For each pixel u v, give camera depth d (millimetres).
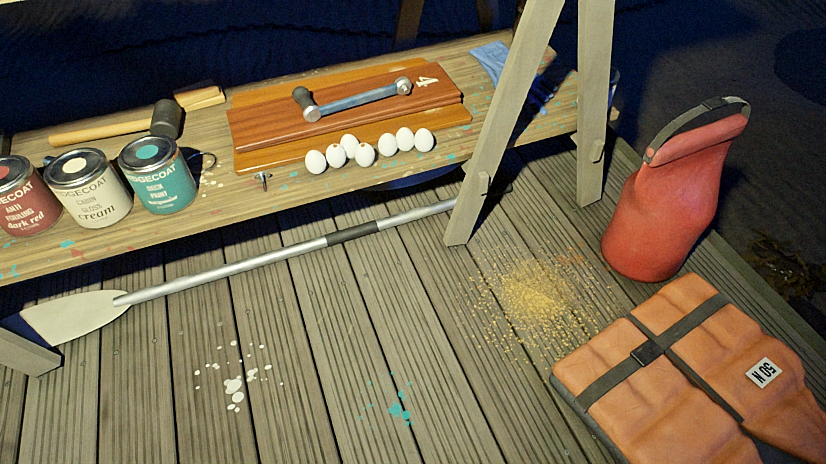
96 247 994
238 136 1140
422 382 1090
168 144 1003
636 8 4065
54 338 1149
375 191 1464
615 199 1430
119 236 1011
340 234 1320
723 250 1308
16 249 994
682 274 1261
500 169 1517
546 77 1347
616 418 951
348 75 1342
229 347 1150
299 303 1262
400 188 1472
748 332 1066
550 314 1193
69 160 976
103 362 1131
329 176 1114
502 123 1063
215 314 1207
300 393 1078
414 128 1195
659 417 961
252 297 1236
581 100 1110
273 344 1153
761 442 963
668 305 1113
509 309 1203
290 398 1071
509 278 1261
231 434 1025
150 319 1200
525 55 957
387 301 1223
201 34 3897
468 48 1446
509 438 1012
